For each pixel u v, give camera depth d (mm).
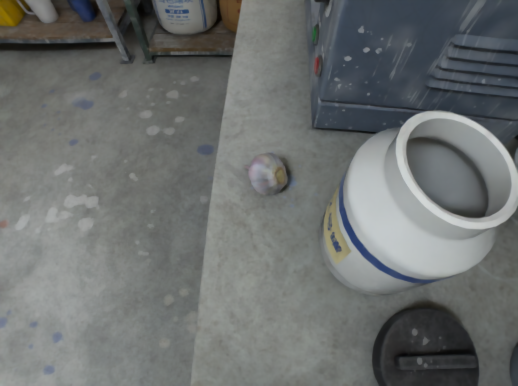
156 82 1646
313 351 327
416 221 206
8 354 1030
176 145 1458
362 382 312
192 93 1609
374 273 266
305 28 574
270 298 353
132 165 1406
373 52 312
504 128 408
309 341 332
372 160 243
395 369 292
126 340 1071
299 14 596
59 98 1598
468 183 277
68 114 1545
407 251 217
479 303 350
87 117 1535
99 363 1030
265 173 368
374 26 282
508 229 395
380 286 290
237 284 359
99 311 1114
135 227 1272
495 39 279
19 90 1627
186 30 1622
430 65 319
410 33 285
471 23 267
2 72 1694
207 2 1519
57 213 1290
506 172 206
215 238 384
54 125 1511
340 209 272
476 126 219
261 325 339
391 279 257
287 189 416
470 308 347
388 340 305
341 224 276
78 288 1149
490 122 398
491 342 329
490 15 258
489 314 344
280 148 445
